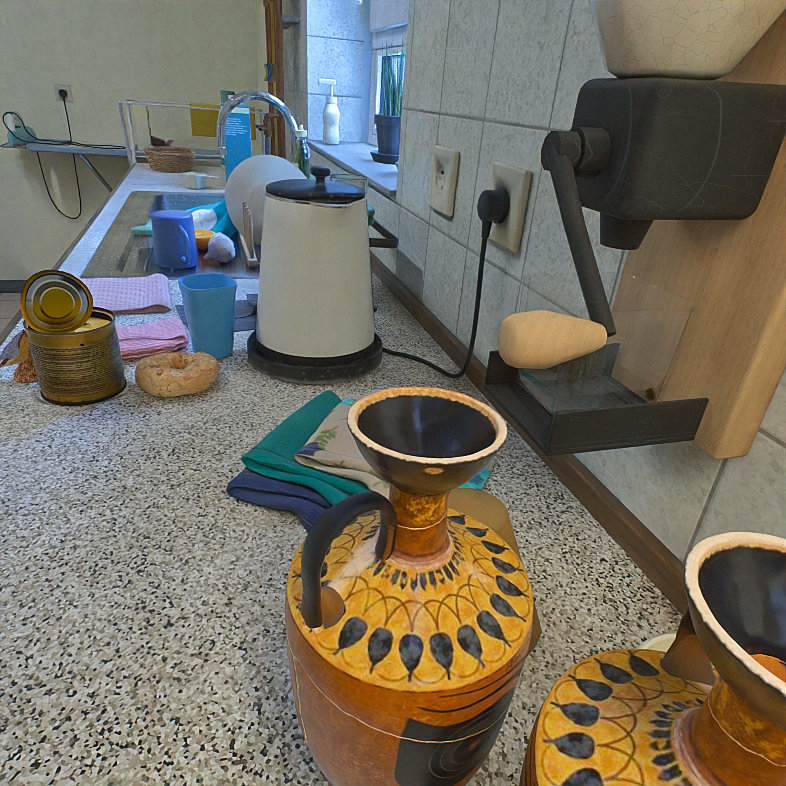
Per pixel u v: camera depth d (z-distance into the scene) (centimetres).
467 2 70.3
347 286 67.8
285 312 68.1
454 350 78.1
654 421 35.7
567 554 46.6
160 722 32.6
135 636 37.3
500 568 23.8
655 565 43.8
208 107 257.2
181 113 329.4
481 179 69.8
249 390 67.9
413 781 21.9
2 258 338.7
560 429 33.8
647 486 45.9
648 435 36.1
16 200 327.5
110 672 35.1
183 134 334.4
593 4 29.0
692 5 25.7
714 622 13.1
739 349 33.9
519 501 52.3
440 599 21.2
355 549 23.1
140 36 309.0
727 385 34.8
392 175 119.4
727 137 29.2
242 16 317.0
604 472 51.0
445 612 21.0
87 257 111.5
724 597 15.4
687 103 27.7
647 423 35.6
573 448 34.9
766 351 32.8
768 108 29.1
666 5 26.0
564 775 17.0
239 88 331.6
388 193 102.6
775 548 15.8
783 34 30.4
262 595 40.8
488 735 22.4
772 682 11.9
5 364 65.1
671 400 39.1
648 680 19.4
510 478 55.5
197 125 258.7
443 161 78.4
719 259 34.7
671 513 43.7
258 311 72.0
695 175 29.7
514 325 25.6
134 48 310.6
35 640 36.7
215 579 41.9
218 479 52.3
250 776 30.4
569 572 44.8
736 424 35.0
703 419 36.7
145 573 42.0
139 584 41.1
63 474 51.6
